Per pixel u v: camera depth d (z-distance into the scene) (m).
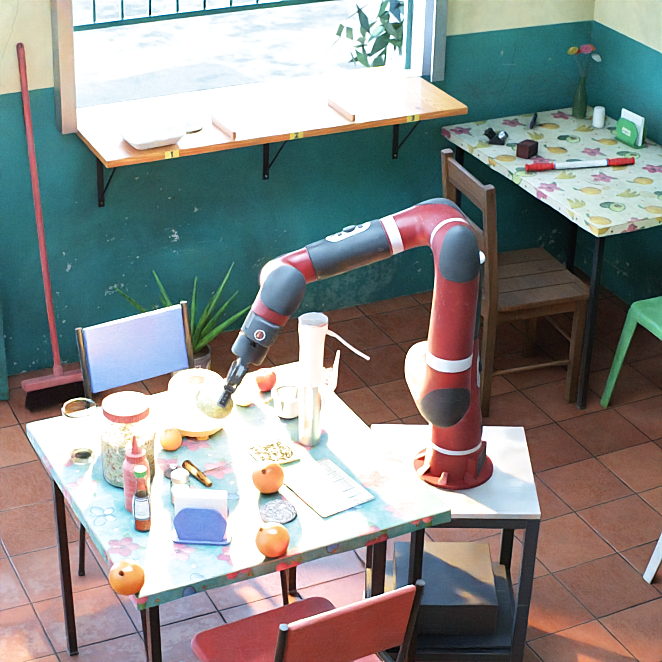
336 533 3.519
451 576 4.083
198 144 5.136
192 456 3.793
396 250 3.538
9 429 5.284
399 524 3.560
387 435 4.070
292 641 3.134
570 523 4.865
